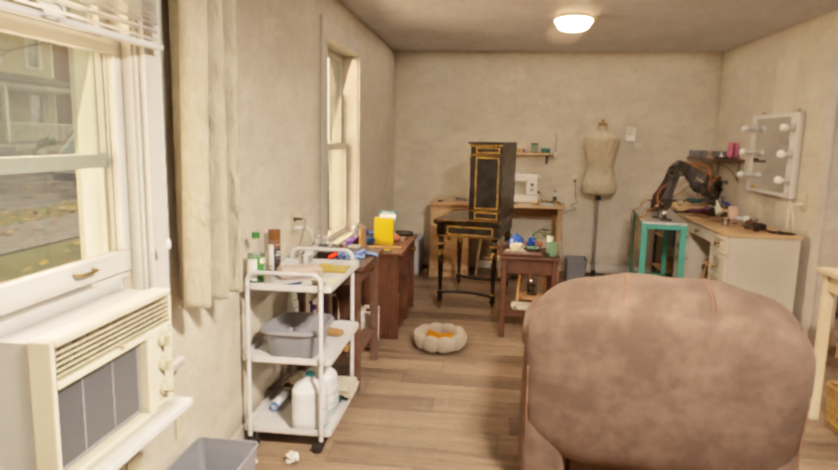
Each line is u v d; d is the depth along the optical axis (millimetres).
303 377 2876
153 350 1637
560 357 2106
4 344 1274
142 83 1861
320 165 3830
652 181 6282
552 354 2115
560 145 6339
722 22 4543
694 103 6123
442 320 4680
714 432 2049
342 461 2630
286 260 3138
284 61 3115
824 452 2801
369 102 5232
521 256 4220
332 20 3977
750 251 4286
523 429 2293
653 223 4508
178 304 2148
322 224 3884
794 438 2012
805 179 4346
